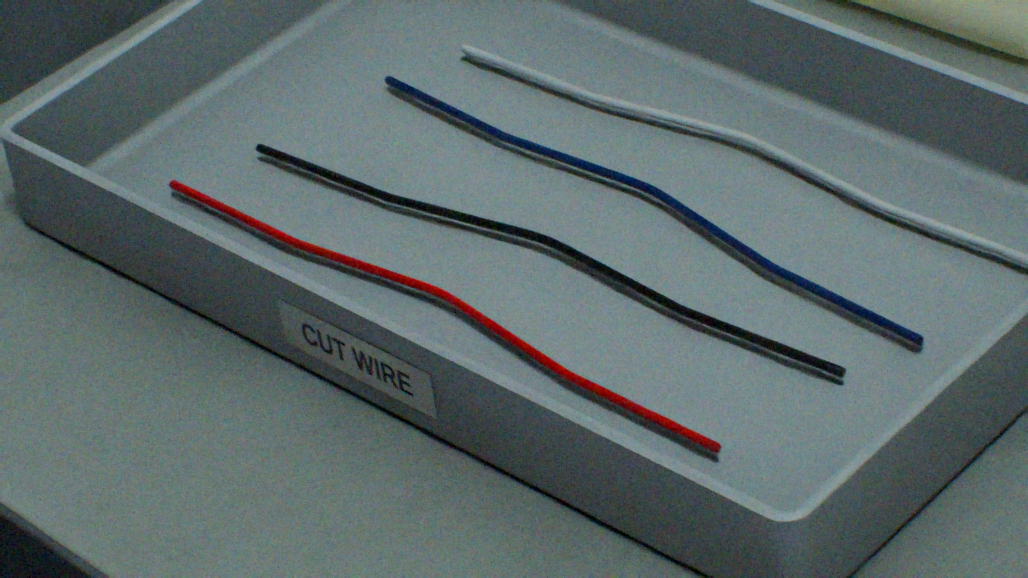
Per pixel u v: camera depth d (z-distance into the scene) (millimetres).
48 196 505
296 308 467
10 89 769
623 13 535
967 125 490
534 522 444
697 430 453
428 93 531
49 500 461
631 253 488
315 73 540
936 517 435
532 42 540
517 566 437
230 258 474
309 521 450
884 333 465
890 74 496
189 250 481
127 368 484
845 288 475
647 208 497
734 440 450
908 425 423
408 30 547
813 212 491
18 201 523
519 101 526
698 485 418
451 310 482
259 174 518
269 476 459
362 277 492
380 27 549
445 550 442
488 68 535
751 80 520
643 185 497
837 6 541
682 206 491
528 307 481
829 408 453
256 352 483
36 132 512
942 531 433
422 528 446
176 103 535
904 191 493
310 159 520
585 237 493
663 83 525
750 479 443
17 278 506
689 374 463
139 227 489
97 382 482
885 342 464
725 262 484
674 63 529
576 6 543
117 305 497
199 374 481
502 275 488
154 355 486
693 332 471
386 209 506
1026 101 478
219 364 482
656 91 523
